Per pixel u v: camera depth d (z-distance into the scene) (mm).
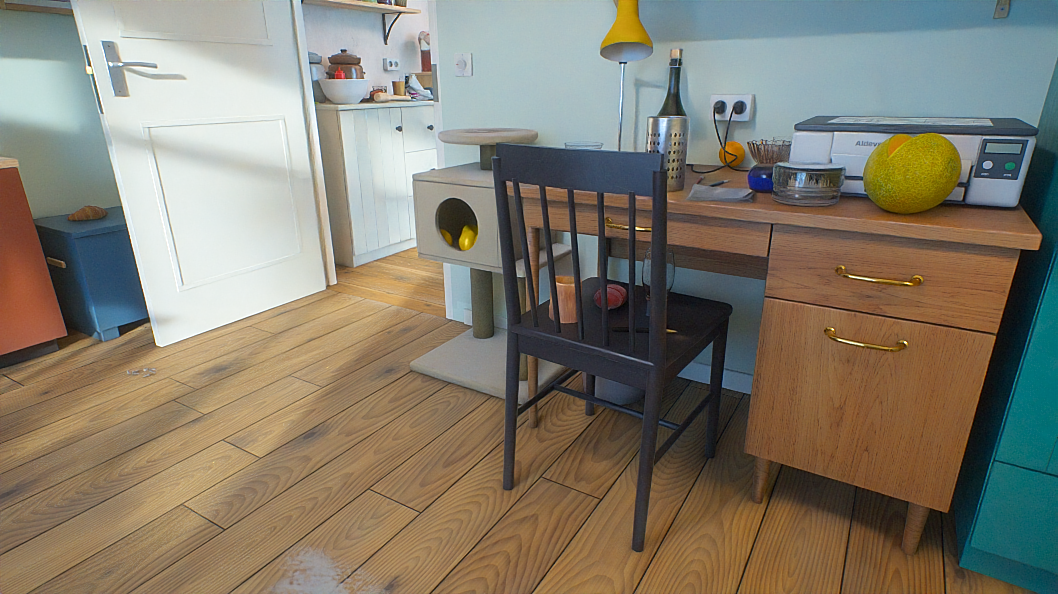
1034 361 1109
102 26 2055
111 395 2047
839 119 1433
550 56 2055
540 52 2070
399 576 1292
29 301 2223
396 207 3588
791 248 1239
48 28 2489
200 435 1811
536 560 1330
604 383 1928
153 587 1275
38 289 2239
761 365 1345
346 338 2477
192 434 1817
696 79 1828
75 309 2491
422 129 3664
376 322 2639
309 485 1582
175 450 1740
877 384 1230
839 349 1249
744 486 1567
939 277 1120
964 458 1486
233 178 2535
